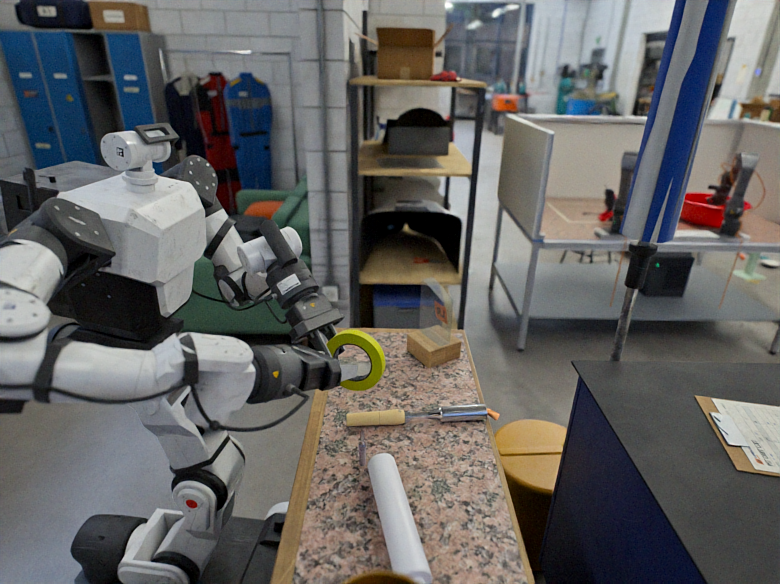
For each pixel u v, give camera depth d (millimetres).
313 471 876
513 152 3114
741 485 868
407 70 2450
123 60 4128
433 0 4344
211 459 1186
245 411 2437
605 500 1076
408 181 3835
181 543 1330
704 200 3179
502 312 3478
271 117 4615
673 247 2677
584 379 1156
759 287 3976
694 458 927
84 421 2346
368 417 973
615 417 1031
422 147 2893
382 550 736
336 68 2219
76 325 1158
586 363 1219
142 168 926
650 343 3124
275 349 766
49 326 3169
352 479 861
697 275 3581
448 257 3022
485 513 801
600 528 1099
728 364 1227
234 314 2781
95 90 4419
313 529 767
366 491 838
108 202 869
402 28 2273
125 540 1392
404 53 2419
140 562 1335
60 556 1709
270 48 4503
